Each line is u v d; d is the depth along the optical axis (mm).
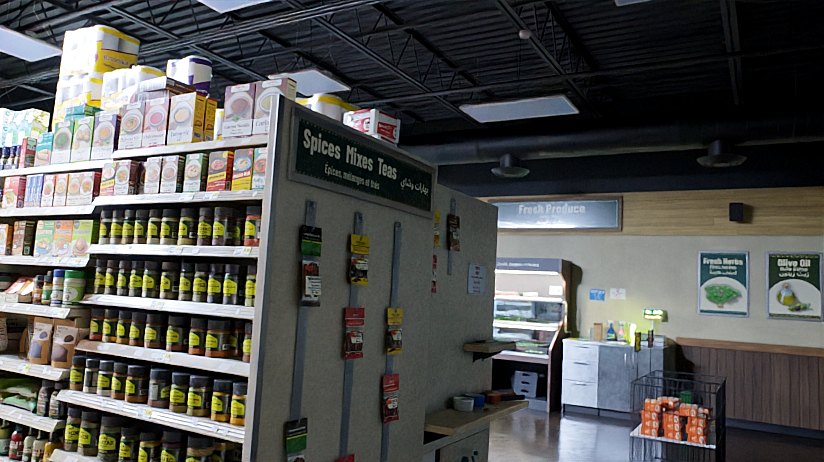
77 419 2060
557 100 6493
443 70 7582
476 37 6721
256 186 1822
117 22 6818
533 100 6522
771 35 6242
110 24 6869
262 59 7700
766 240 7415
